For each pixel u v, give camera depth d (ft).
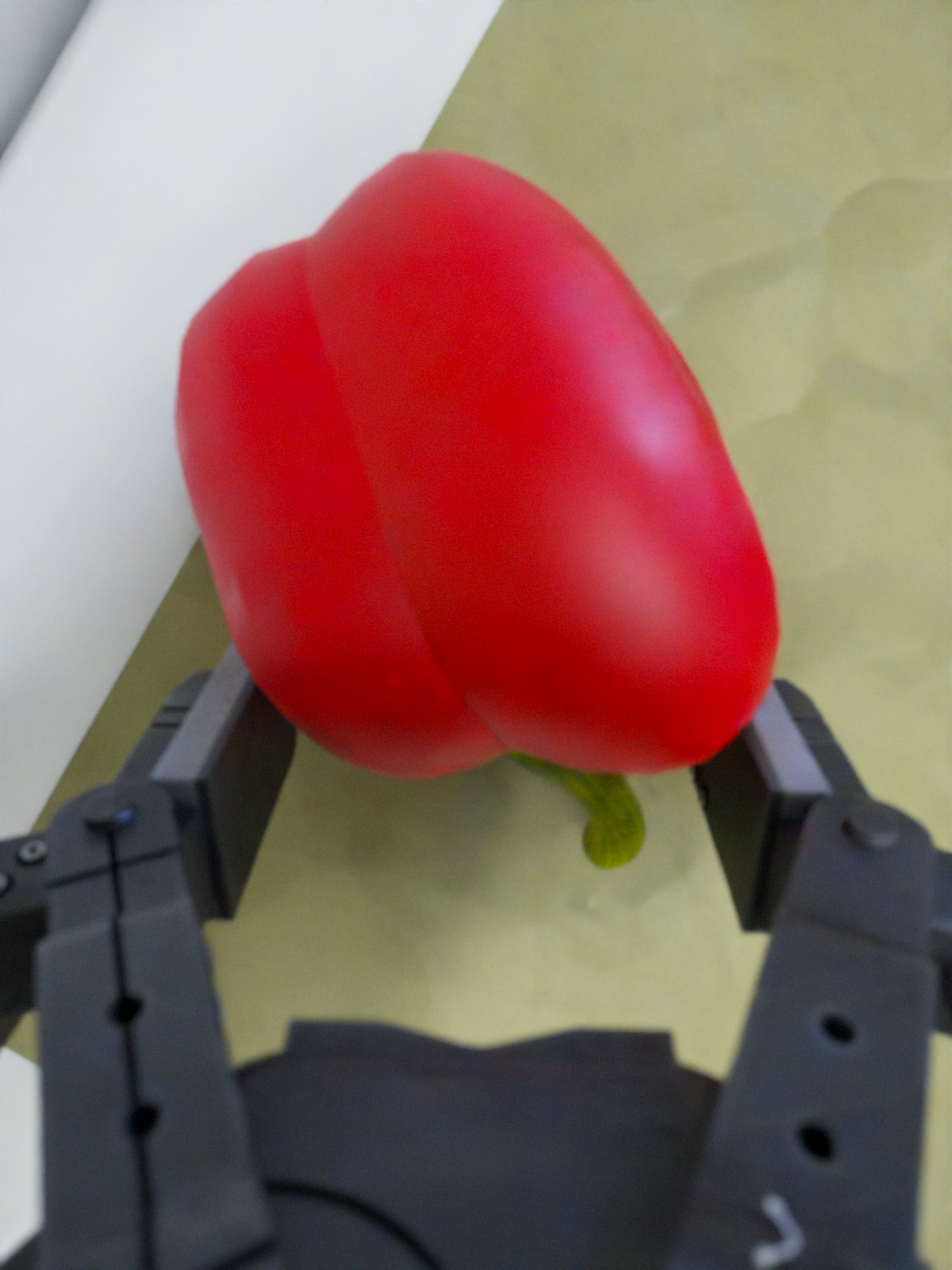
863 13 0.526
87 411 0.531
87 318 0.533
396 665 0.308
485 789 0.516
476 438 0.284
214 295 0.347
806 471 0.518
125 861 0.267
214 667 0.522
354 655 0.307
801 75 0.526
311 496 0.309
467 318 0.293
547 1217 0.179
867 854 0.271
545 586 0.280
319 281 0.322
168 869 0.265
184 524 0.528
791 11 0.527
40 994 0.205
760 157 0.525
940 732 0.512
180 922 0.225
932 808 0.510
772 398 0.520
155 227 0.534
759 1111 0.179
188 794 0.314
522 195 0.320
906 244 0.521
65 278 0.534
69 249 0.535
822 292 0.522
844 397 0.519
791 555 0.517
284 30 0.536
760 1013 0.200
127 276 0.533
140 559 0.528
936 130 0.523
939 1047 0.506
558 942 0.512
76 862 0.268
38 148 0.537
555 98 0.529
